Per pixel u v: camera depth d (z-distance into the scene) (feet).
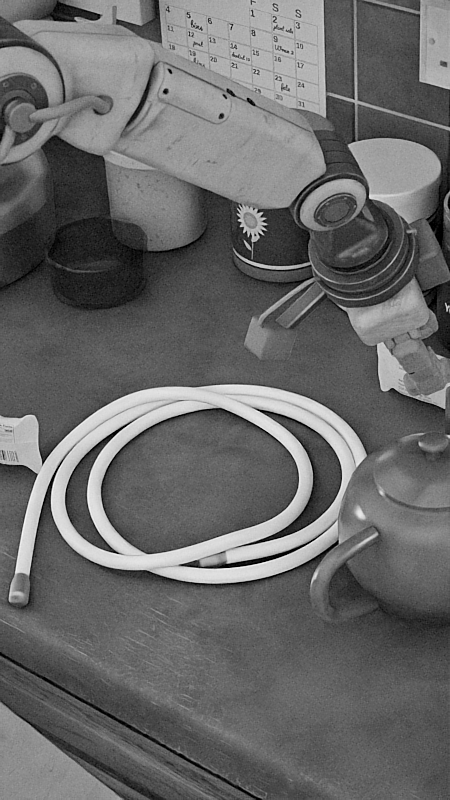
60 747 4.582
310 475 4.579
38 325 5.278
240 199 3.274
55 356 5.141
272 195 3.292
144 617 4.230
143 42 2.950
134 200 5.458
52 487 4.605
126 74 2.934
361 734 3.889
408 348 3.701
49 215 5.524
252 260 5.362
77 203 5.856
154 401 4.874
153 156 3.096
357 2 5.354
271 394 4.880
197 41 5.864
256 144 3.164
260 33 5.667
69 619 4.239
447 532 3.920
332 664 4.068
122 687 4.075
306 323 5.206
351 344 5.106
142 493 4.609
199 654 4.118
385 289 3.570
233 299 5.333
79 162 6.084
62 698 4.542
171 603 4.264
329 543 4.372
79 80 2.886
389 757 3.831
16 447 4.633
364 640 4.125
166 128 3.051
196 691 4.023
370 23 5.365
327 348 5.096
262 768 3.866
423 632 4.135
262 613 4.218
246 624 4.191
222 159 3.164
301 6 5.499
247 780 3.932
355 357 5.052
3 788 4.083
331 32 5.481
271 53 5.682
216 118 3.074
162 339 5.181
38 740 4.198
